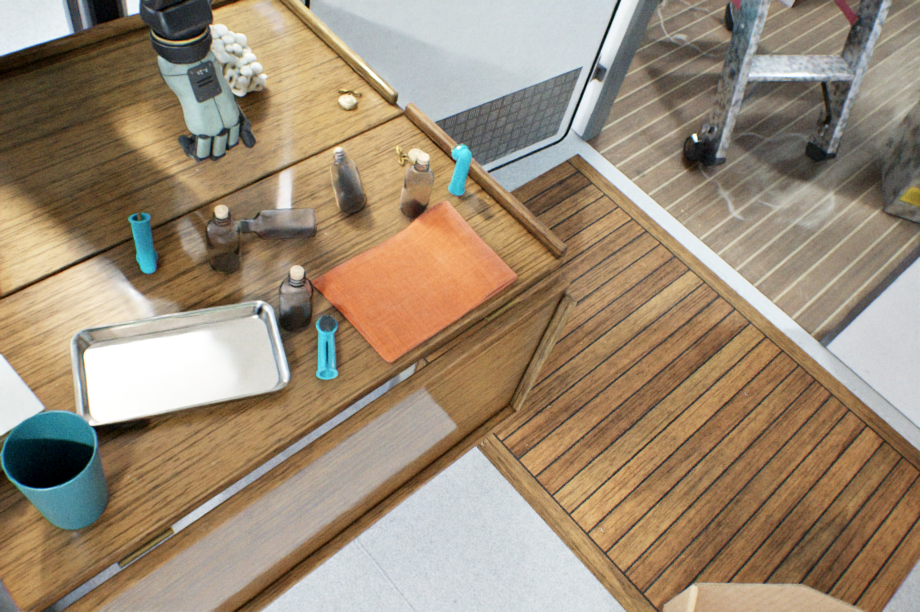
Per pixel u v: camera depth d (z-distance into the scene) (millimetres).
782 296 2195
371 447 1034
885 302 1929
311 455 921
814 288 2236
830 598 1397
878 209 2481
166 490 841
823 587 1730
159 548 832
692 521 1760
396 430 1057
